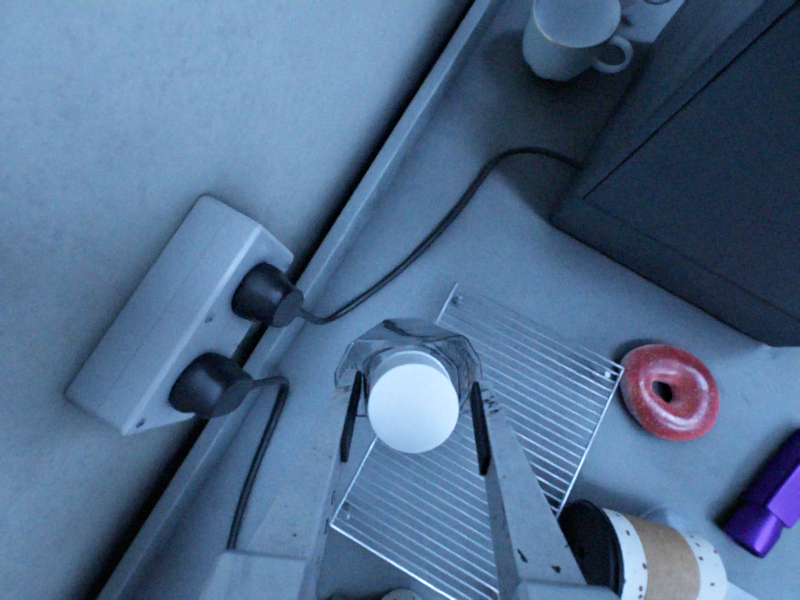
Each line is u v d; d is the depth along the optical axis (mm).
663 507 383
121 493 326
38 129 135
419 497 391
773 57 180
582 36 448
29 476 219
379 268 430
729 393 398
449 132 454
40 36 123
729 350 405
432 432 114
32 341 176
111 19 138
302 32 232
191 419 375
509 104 457
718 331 408
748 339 406
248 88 216
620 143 280
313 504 94
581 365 378
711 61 196
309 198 357
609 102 454
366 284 427
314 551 86
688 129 235
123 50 147
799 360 401
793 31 168
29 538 247
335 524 389
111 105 154
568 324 414
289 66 237
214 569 78
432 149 451
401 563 381
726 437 391
